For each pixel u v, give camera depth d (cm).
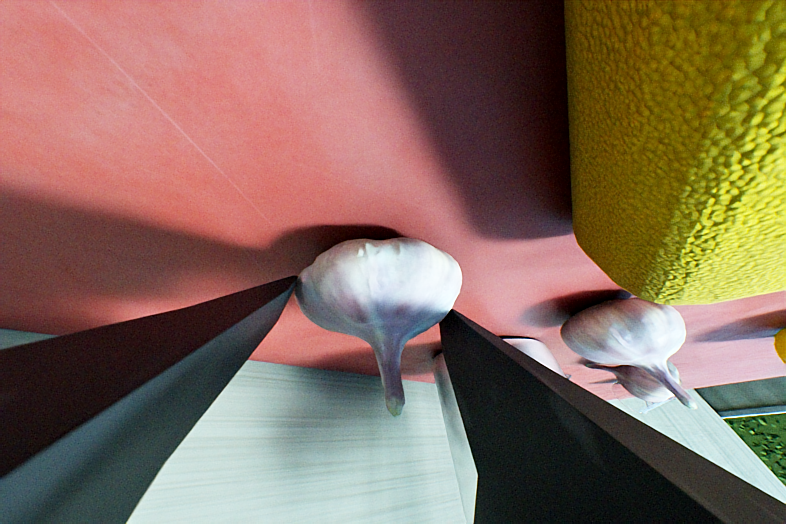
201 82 5.7
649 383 23.5
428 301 7.9
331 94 6.0
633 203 5.1
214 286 12.1
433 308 8.4
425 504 22.7
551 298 15.3
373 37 5.3
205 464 16.0
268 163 7.3
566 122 6.9
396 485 22.2
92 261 10.2
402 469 23.4
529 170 8.0
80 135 6.4
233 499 15.8
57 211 8.2
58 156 6.8
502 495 6.0
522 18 5.2
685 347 25.9
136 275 11.1
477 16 5.1
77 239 9.2
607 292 15.1
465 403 7.8
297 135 6.7
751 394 248.9
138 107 6.0
